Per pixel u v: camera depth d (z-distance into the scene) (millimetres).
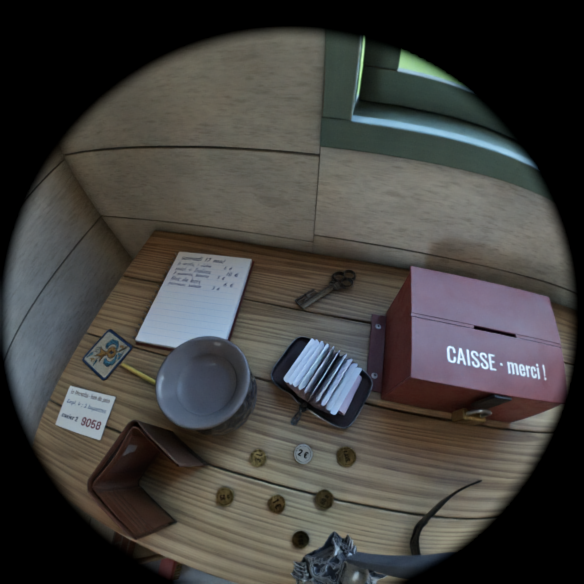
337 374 363
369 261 521
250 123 340
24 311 439
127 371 409
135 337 441
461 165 305
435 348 286
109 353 424
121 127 374
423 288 329
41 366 497
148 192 493
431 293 325
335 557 208
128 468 289
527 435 336
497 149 275
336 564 198
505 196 329
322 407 345
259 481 328
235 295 466
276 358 416
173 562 825
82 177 485
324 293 468
